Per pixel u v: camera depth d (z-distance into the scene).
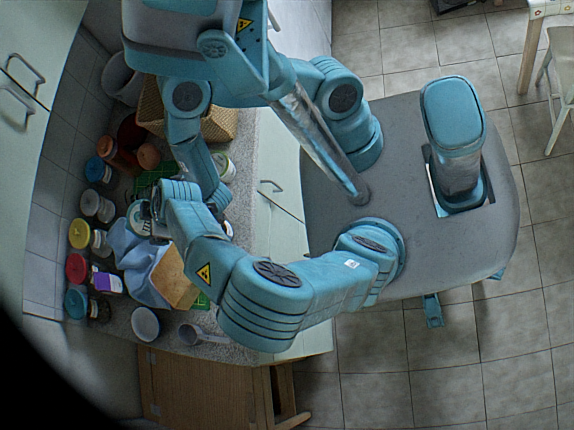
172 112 0.673
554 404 1.169
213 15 0.352
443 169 0.728
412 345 1.461
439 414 1.233
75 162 1.033
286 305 0.361
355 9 2.606
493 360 1.365
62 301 0.753
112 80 1.267
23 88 0.616
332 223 0.896
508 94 2.128
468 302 1.551
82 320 0.796
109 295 0.880
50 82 0.704
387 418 1.244
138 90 1.238
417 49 2.370
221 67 0.386
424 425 1.205
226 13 0.355
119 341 0.914
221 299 0.379
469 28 2.404
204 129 1.084
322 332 1.341
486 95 2.143
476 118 0.667
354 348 1.475
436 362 1.398
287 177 1.413
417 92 1.079
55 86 0.719
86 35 1.205
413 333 1.496
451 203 0.904
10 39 0.593
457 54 2.314
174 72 0.399
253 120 1.202
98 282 0.811
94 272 0.821
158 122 1.000
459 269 0.800
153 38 0.356
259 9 0.487
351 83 0.881
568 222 1.687
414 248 0.838
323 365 1.431
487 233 0.836
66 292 0.766
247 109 1.228
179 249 0.462
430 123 0.675
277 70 0.494
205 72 0.409
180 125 0.700
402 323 1.529
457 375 1.345
